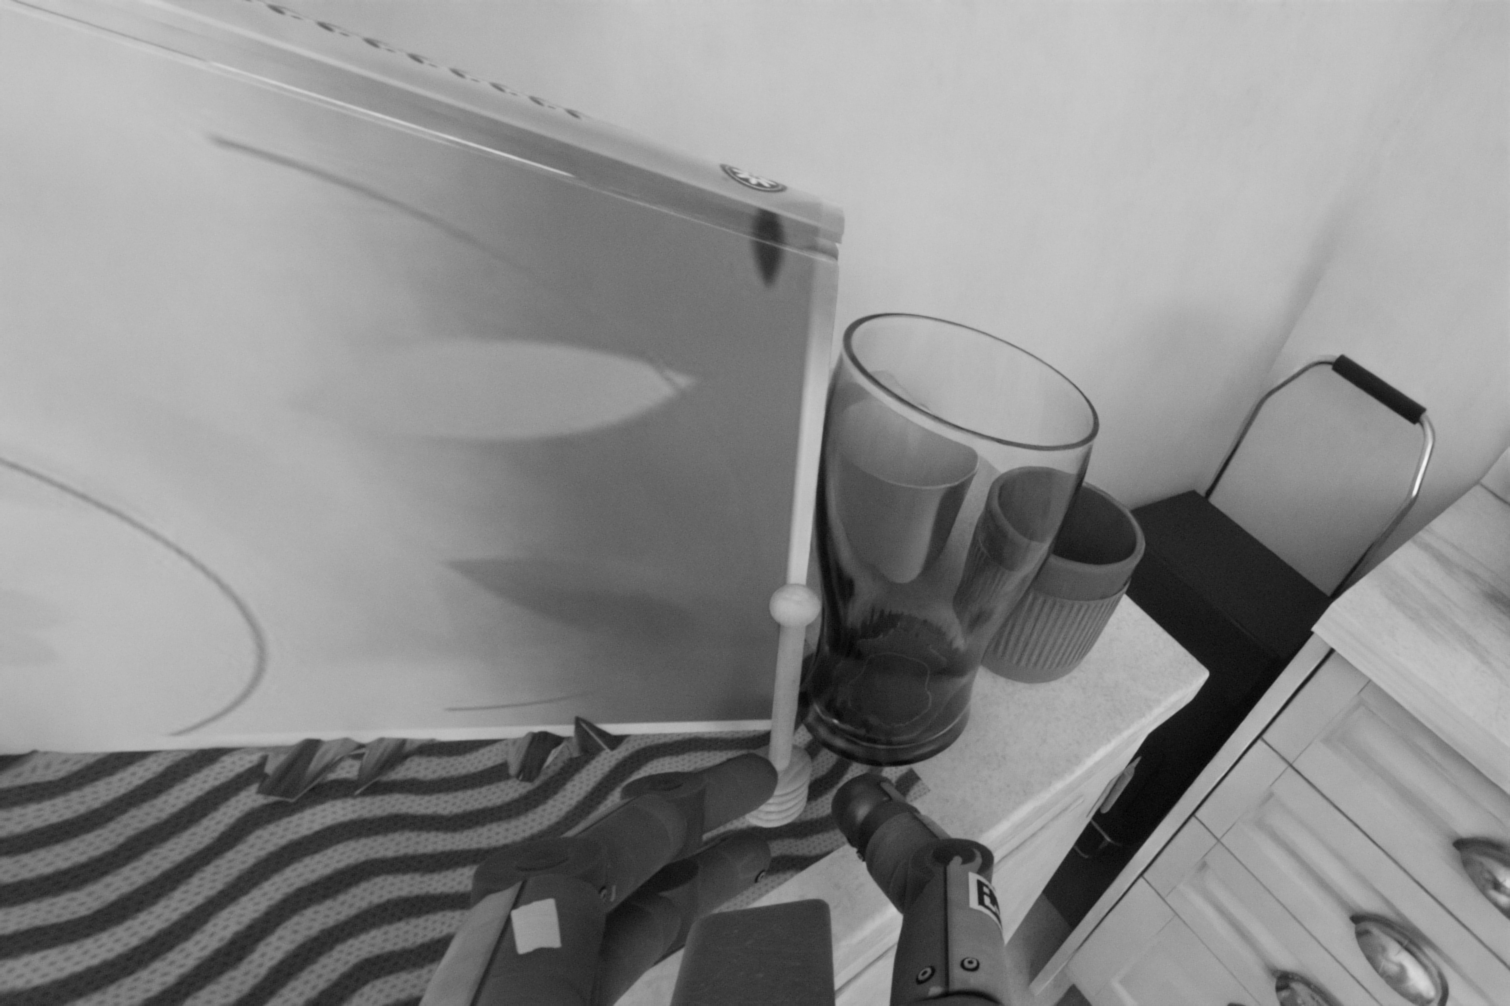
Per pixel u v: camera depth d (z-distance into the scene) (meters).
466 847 0.189
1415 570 0.585
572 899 0.107
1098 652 0.368
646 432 0.160
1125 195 0.579
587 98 0.295
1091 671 0.354
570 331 0.141
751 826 0.225
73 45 0.096
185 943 0.154
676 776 0.153
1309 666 0.540
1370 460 1.029
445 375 0.139
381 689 0.185
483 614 0.180
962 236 0.485
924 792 0.261
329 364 0.131
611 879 0.122
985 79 0.420
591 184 0.126
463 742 0.207
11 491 0.129
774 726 0.201
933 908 0.133
